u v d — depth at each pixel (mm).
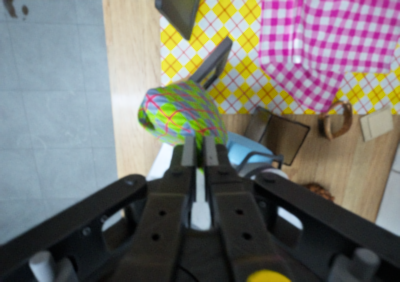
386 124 484
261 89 438
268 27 405
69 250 70
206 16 390
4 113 1244
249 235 61
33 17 1128
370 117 475
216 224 78
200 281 55
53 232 69
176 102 145
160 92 145
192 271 58
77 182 1407
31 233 69
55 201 1428
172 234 61
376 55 440
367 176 528
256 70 426
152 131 200
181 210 69
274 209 91
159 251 56
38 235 68
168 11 263
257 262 51
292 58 405
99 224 77
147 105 142
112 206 80
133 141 444
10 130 1274
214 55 243
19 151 1313
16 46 1157
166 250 56
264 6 394
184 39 383
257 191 90
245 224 63
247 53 415
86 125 1311
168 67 408
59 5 1125
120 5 374
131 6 376
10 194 1383
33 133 1292
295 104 454
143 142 447
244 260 52
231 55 413
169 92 153
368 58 440
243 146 253
